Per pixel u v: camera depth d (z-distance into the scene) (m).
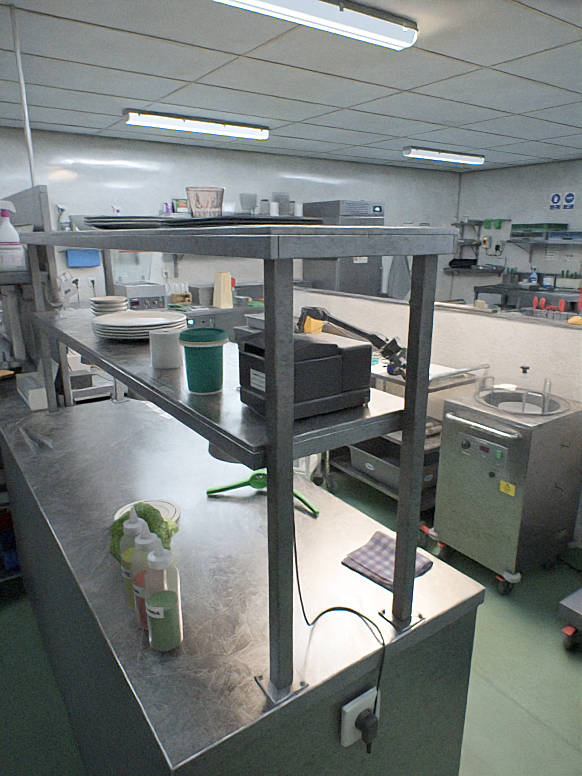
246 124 4.580
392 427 0.923
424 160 6.802
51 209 5.037
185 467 1.703
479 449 2.423
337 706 0.932
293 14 2.096
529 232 6.812
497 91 3.555
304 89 3.507
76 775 1.660
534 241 6.760
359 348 0.898
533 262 7.358
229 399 0.980
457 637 1.114
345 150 6.007
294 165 6.416
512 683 2.002
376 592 1.106
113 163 5.256
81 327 1.752
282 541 0.794
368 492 3.493
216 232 0.750
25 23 2.418
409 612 1.026
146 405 2.327
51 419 2.149
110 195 5.307
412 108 4.029
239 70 3.105
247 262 6.350
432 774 1.188
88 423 2.103
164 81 3.326
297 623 1.018
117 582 1.138
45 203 2.101
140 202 5.488
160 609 0.920
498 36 2.575
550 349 2.651
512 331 2.806
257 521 1.381
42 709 1.892
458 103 3.877
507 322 2.821
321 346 0.849
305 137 5.215
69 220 5.083
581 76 3.221
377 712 0.977
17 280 2.110
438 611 1.050
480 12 2.299
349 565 1.188
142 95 3.657
